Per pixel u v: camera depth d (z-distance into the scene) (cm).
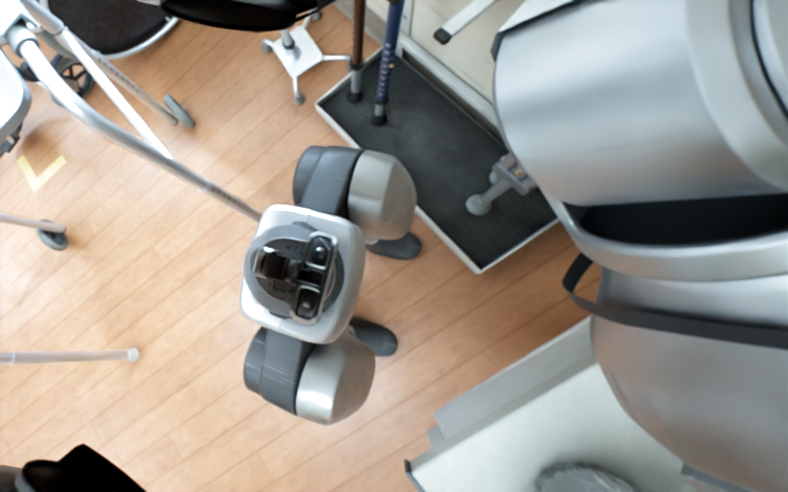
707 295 10.7
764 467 12.0
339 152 53.5
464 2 79.8
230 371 122.6
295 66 123.0
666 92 8.7
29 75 138.0
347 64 124.6
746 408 11.5
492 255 99.3
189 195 137.4
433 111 109.5
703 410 12.4
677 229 11.9
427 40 101.4
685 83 8.4
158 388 130.2
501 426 33.3
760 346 10.3
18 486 16.7
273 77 133.0
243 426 118.5
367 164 51.4
